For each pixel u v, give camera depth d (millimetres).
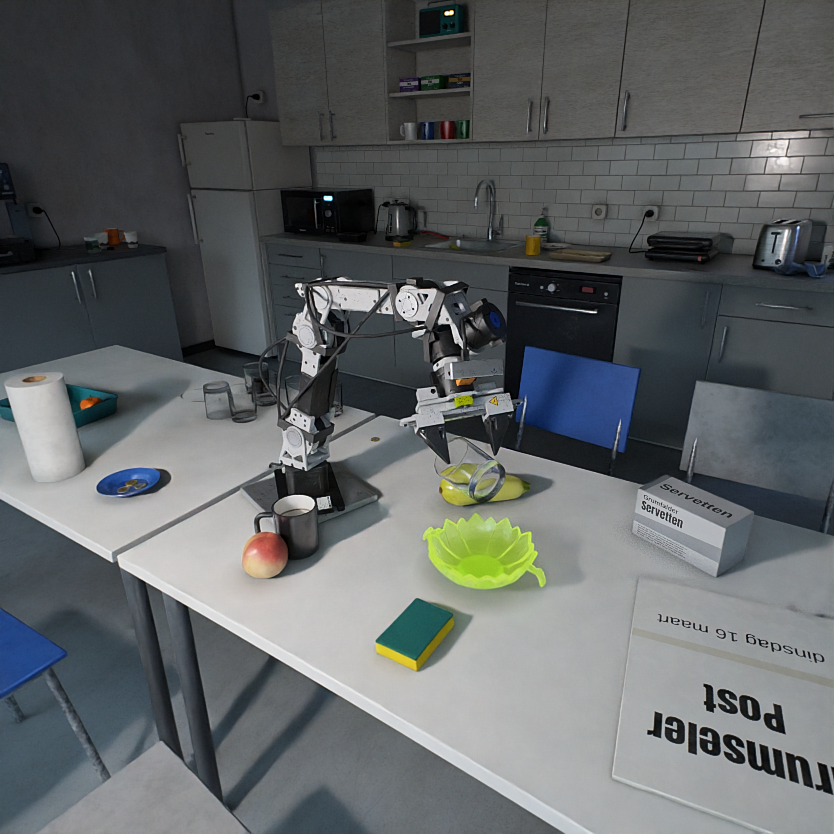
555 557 1138
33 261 3364
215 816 999
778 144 2971
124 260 3702
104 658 1932
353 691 865
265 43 4474
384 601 1033
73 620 2091
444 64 3737
